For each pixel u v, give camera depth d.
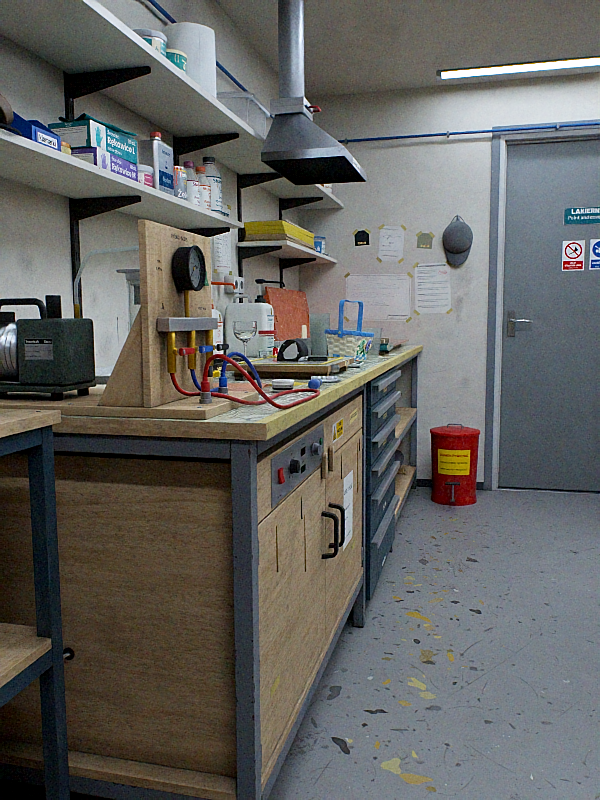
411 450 4.265
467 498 3.905
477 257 4.101
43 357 1.303
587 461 4.151
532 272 4.108
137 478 1.256
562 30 3.271
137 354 1.202
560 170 4.009
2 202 1.668
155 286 1.202
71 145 1.687
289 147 2.444
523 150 4.046
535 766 1.637
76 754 1.347
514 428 4.234
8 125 1.285
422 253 4.177
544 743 1.725
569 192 4.010
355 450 2.172
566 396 4.139
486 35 3.324
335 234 4.293
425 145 4.103
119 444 1.210
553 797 1.531
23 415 1.101
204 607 1.251
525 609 2.513
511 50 3.514
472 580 2.792
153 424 1.183
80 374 1.352
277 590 1.348
